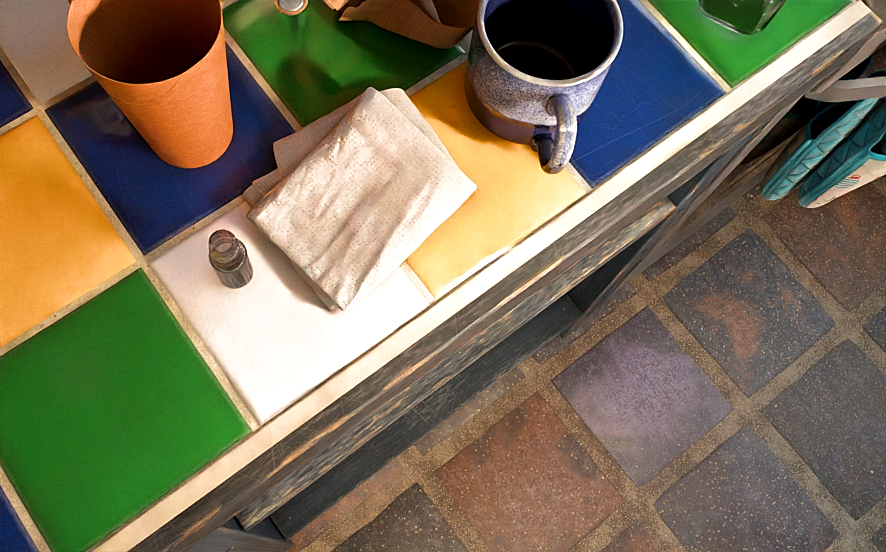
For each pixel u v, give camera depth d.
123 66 0.542
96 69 0.503
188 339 0.548
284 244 0.558
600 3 0.554
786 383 1.521
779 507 1.446
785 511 1.445
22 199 0.573
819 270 1.595
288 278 0.564
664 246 1.284
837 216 1.634
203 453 0.525
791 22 0.654
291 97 0.610
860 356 1.543
